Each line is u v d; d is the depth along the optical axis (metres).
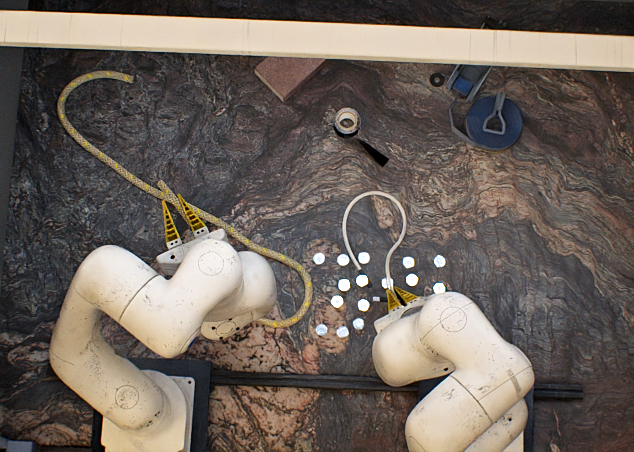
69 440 2.097
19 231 2.172
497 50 1.439
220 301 1.698
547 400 2.114
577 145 2.207
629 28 2.254
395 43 1.440
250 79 2.231
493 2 2.263
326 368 2.124
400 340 1.756
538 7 2.261
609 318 2.143
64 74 2.232
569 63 1.436
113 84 2.229
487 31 1.444
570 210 2.183
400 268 2.160
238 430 2.102
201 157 2.201
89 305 1.709
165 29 1.443
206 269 1.678
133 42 1.440
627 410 2.110
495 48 1.439
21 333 2.135
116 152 2.202
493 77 2.233
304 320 2.141
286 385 2.098
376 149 2.205
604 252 2.167
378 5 2.261
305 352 2.130
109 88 2.227
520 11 2.260
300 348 2.131
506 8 2.261
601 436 2.101
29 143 2.205
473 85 2.230
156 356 2.128
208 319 1.820
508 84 2.231
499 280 2.156
